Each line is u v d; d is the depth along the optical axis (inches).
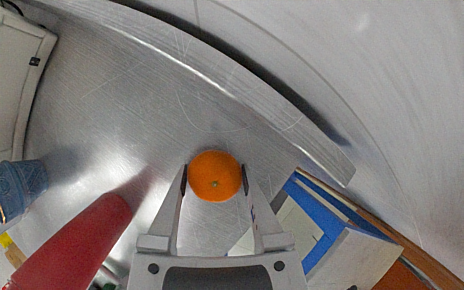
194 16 3.17
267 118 3.60
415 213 3.62
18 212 3.73
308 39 2.01
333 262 8.12
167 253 3.41
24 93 4.36
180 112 6.45
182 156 6.81
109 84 5.92
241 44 3.48
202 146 6.79
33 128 5.75
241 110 4.19
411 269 46.09
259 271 2.49
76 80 5.65
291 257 3.04
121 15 2.78
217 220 7.53
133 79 6.00
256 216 4.47
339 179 4.07
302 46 2.27
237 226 7.67
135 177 6.85
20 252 41.50
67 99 5.78
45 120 5.80
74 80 5.63
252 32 2.75
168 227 4.02
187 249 7.80
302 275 2.67
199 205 7.31
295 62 2.87
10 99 3.48
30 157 6.06
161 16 3.89
